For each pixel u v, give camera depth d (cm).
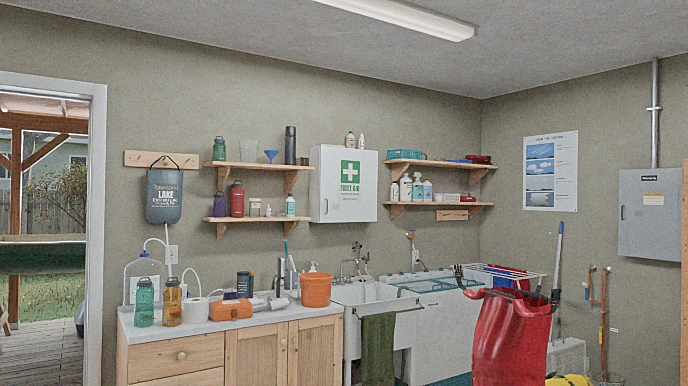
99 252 232.1
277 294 262.1
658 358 273.4
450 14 216.5
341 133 316.0
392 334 255.3
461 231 383.7
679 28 229.1
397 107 344.1
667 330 269.6
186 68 257.4
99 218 232.1
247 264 278.1
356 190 303.0
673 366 266.5
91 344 230.7
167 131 251.9
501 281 347.4
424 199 345.5
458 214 378.5
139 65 243.8
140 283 201.3
